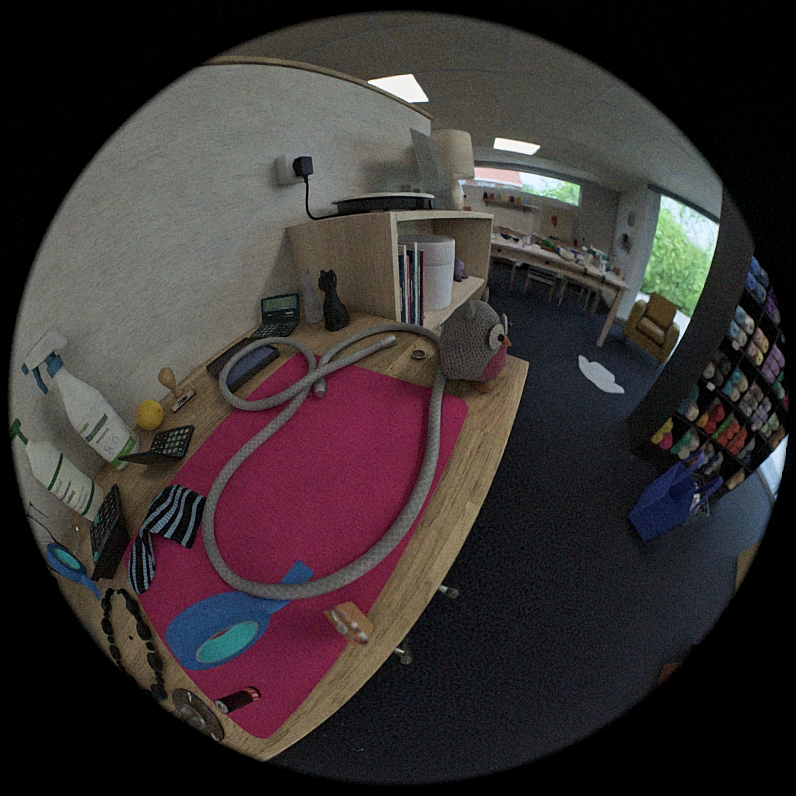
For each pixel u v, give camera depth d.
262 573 0.142
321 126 0.290
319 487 0.204
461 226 0.851
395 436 0.243
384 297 0.424
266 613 0.101
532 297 2.685
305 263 0.465
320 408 0.275
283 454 0.230
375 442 0.239
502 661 0.442
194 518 0.163
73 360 0.112
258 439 0.230
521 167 2.516
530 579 0.688
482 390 0.281
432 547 0.167
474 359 0.246
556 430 1.217
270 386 0.308
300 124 0.250
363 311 0.477
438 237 0.676
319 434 0.248
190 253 0.263
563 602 0.570
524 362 0.329
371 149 0.449
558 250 1.683
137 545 0.119
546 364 1.657
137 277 0.189
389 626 0.120
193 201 0.207
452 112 1.032
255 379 0.328
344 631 0.081
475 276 0.991
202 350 0.375
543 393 1.435
